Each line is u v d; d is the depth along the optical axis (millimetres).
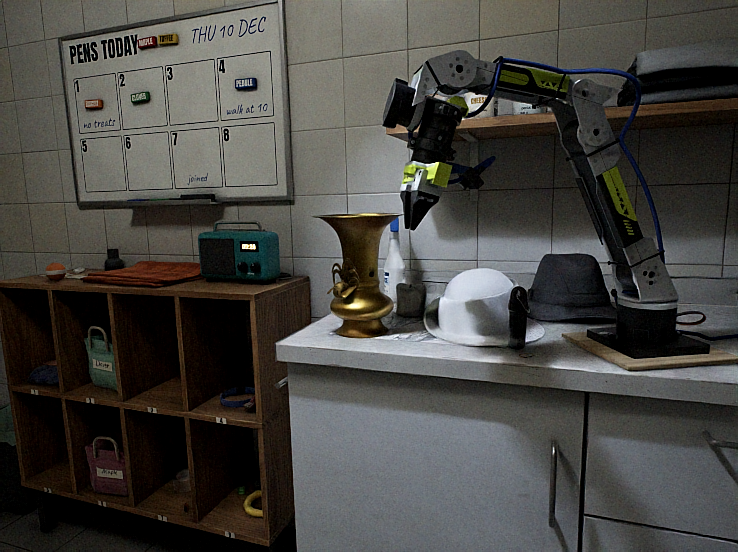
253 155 1604
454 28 1349
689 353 831
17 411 1729
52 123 1892
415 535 972
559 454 852
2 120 1979
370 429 970
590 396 820
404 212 820
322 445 1013
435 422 921
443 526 948
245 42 1553
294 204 1596
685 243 1242
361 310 986
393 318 1172
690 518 796
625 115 1027
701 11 1159
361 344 968
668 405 782
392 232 1347
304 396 1010
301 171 1569
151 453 1656
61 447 1892
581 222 1316
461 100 766
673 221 1244
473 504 920
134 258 1857
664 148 1226
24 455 1757
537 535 887
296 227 1606
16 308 1715
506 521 903
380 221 969
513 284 1045
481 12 1320
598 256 1314
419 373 895
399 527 981
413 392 927
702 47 990
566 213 1325
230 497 1638
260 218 1646
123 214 1842
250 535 1448
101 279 1541
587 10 1237
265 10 1514
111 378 1632
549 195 1332
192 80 1639
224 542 1738
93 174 1845
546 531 881
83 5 1758
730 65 958
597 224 870
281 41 1506
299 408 1018
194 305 1463
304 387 1007
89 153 1836
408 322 1130
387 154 1466
